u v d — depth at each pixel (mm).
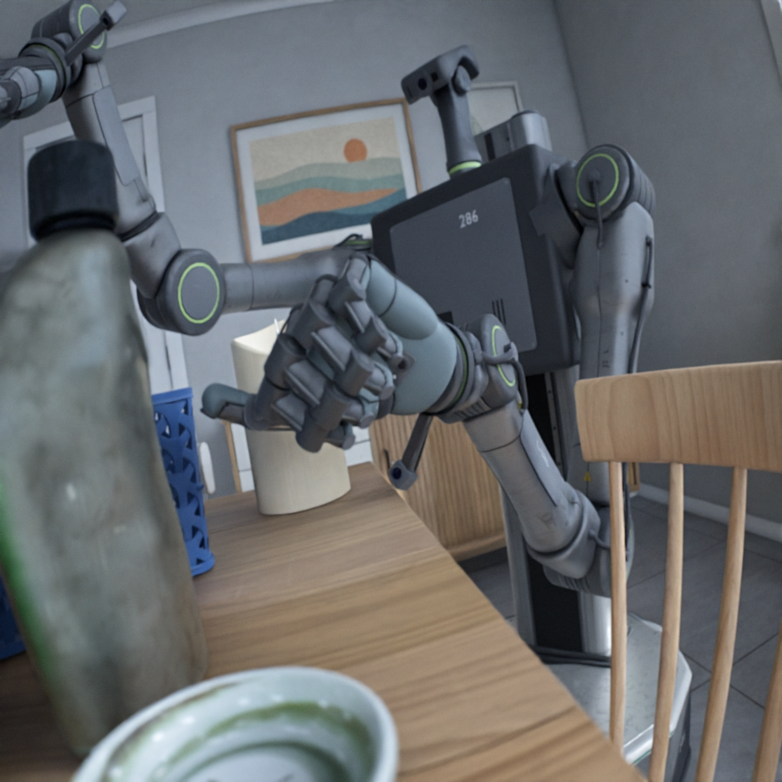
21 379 152
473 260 831
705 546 1846
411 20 2427
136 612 177
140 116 2209
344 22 2368
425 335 370
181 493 354
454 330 429
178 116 2233
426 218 881
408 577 290
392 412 395
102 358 180
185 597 209
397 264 936
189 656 202
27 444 151
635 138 2190
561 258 755
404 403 389
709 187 1799
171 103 2226
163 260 651
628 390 443
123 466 184
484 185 801
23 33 1881
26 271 168
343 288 291
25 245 2104
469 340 435
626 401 445
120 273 206
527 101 2534
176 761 142
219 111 2267
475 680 181
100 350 180
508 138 966
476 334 454
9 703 200
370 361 293
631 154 2245
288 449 489
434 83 838
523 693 166
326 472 503
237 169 2262
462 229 837
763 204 1546
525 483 522
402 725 165
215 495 2273
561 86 2570
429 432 2023
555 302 750
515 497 539
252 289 784
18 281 165
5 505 146
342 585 298
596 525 605
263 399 299
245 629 262
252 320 2302
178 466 354
